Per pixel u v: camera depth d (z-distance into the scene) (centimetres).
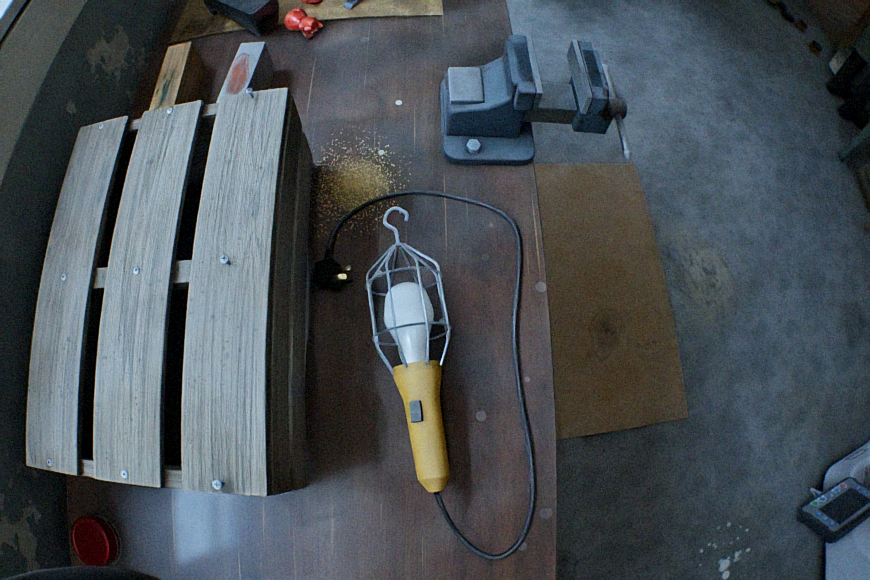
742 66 187.2
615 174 165.5
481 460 55.3
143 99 71.7
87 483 53.6
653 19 193.6
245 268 45.1
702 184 165.8
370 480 54.7
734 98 180.1
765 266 156.1
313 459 55.4
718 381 144.2
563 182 164.3
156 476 39.4
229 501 53.7
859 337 147.0
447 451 55.6
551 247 157.2
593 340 148.3
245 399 41.6
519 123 62.4
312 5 76.5
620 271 154.8
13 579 14.6
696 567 126.1
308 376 58.2
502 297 60.9
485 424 56.5
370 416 56.9
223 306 44.0
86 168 49.2
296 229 55.9
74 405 41.1
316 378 58.2
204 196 47.5
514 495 54.0
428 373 52.0
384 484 54.6
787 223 161.7
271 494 40.5
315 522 53.2
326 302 60.9
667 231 159.8
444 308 54.7
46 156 50.8
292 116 53.2
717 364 145.8
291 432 49.3
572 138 170.5
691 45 189.3
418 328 53.8
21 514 42.3
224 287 44.6
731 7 202.5
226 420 41.0
